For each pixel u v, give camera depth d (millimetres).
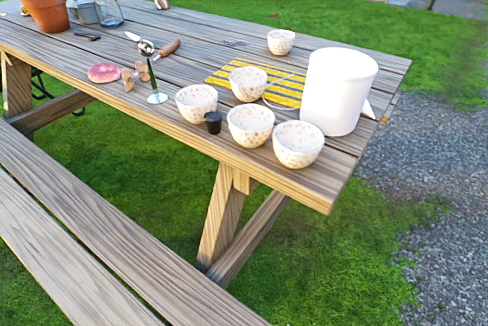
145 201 1369
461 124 1888
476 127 1861
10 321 952
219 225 649
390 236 1233
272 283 1076
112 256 679
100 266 659
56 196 818
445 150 1679
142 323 569
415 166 1571
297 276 1098
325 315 991
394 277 1094
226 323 572
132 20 1134
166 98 657
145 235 724
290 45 834
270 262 1141
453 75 2462
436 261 1144
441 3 4489
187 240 1212
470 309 1003
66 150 1650
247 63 806
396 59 854
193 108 536
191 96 604
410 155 1636
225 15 3750
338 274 1104
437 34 3250
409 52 2847
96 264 663
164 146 1682
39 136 1751
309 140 505
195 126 579
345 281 1083
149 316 579
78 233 725
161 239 1214
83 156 1611
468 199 1393
